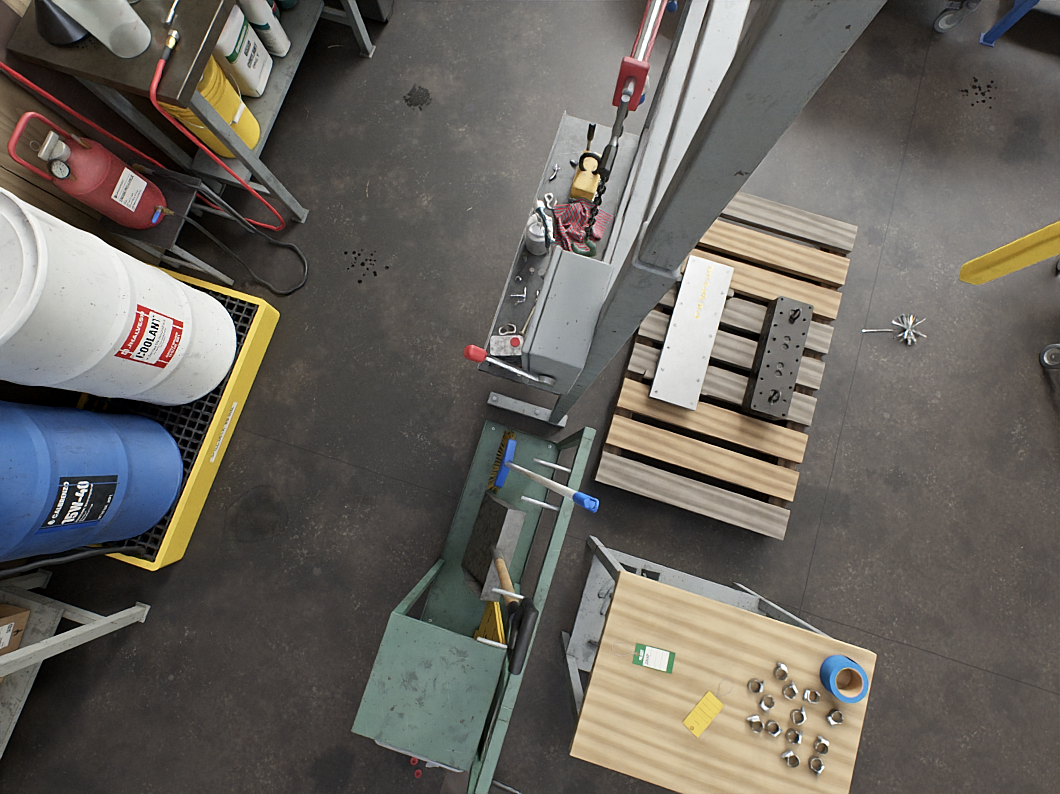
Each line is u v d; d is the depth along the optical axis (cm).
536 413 222.1
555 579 218.1
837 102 251.6
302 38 230.0
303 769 206.8
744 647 136.3
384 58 253.4
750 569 219.3
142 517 194.1
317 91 250.5
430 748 133.6
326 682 211.6
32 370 143.4
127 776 206.0
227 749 207.7
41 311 132.3
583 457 114.5
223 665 212.2
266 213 241.2
